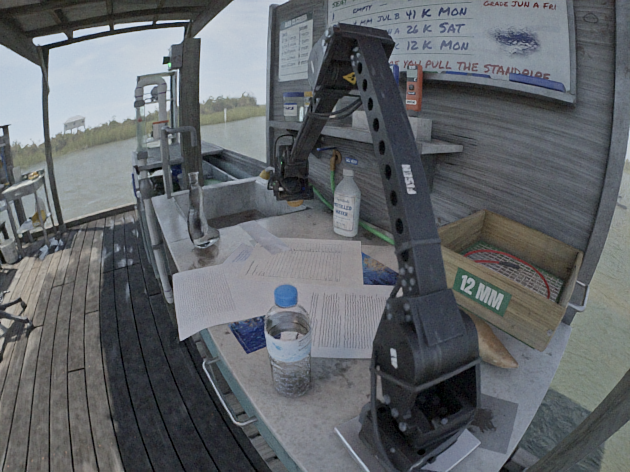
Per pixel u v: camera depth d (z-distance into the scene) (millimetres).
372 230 885
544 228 517
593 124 359
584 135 385
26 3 1047
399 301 257
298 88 1139
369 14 732
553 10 323
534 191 522
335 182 1094
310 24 967
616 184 335
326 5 854
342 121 982
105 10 1890
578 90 363
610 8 226
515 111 508
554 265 487
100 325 1578
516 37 427
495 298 373
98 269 2180
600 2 236
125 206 3479
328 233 886
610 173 342
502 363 381
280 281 648
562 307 286
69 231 2880
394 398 251
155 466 801
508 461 771
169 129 1018
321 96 444
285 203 1207
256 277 659
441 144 603
